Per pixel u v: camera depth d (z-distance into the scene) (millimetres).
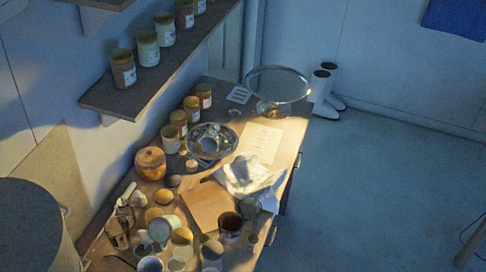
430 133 3239
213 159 1688
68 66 1120
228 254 1391
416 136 3200
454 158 3037
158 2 1519
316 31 3100
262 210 1526
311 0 2955
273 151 1773
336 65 3174
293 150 1787
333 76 3175
